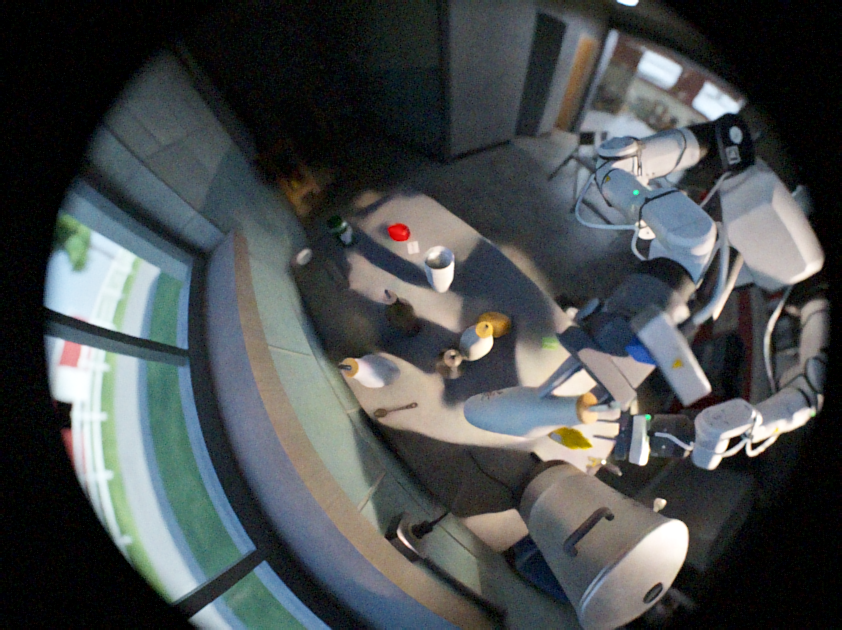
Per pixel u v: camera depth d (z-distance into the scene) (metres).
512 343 0.593
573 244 1.596
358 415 0.528
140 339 0.114
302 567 0.124
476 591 0.176
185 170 0.215
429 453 0.497
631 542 0.084
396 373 0.502
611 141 0.197
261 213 0.756
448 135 1.709
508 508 0.418
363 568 0.135
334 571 0.128
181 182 0.200
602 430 0.470
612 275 1.468
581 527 0.139
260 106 1.394
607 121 3.698
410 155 2.252
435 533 0.321
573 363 0.173
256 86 1.214
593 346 0.151
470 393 0.551
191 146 0.241
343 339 0.626
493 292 0.654
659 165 0.170
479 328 0.355
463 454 0.428
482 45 0.826
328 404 0.432
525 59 1.052
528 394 0.210
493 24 0.618
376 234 0.772
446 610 0.110
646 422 0.204
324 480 0.215
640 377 0.133
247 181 0.732
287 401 0.274
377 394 0.562
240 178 0.636
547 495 0.274
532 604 0.189
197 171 0.273
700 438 0.126
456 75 1.078
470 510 0.425
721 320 0.780
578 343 0.160
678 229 0.100
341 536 0.155
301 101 1.976
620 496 0.176
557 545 0.162
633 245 0.185
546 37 0.876
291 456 0.199
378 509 0.277
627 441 0.249
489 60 1.001
